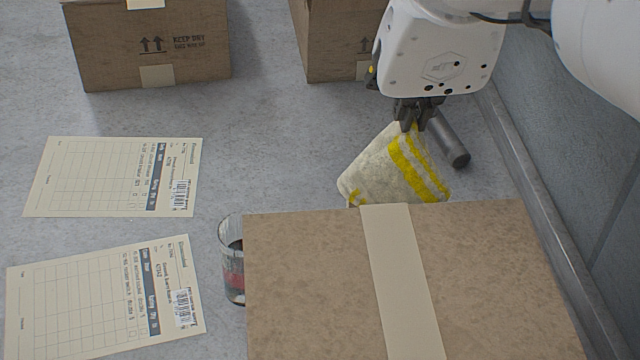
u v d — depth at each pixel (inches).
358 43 45.14
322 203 40.03
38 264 36.69
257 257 27.71
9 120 43.45
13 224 38.34
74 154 41.78
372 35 44.90
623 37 11.64
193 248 37.66
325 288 26.88
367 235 28.58
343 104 45.59
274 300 26.46
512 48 42.21
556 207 38.66
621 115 32.00
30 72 46.38
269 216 29.09
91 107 44.49
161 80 45.70
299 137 43.46
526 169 40.13
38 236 37.87
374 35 44.93
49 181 40.36
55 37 48.83
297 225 28.83
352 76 46.91
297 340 25.41
